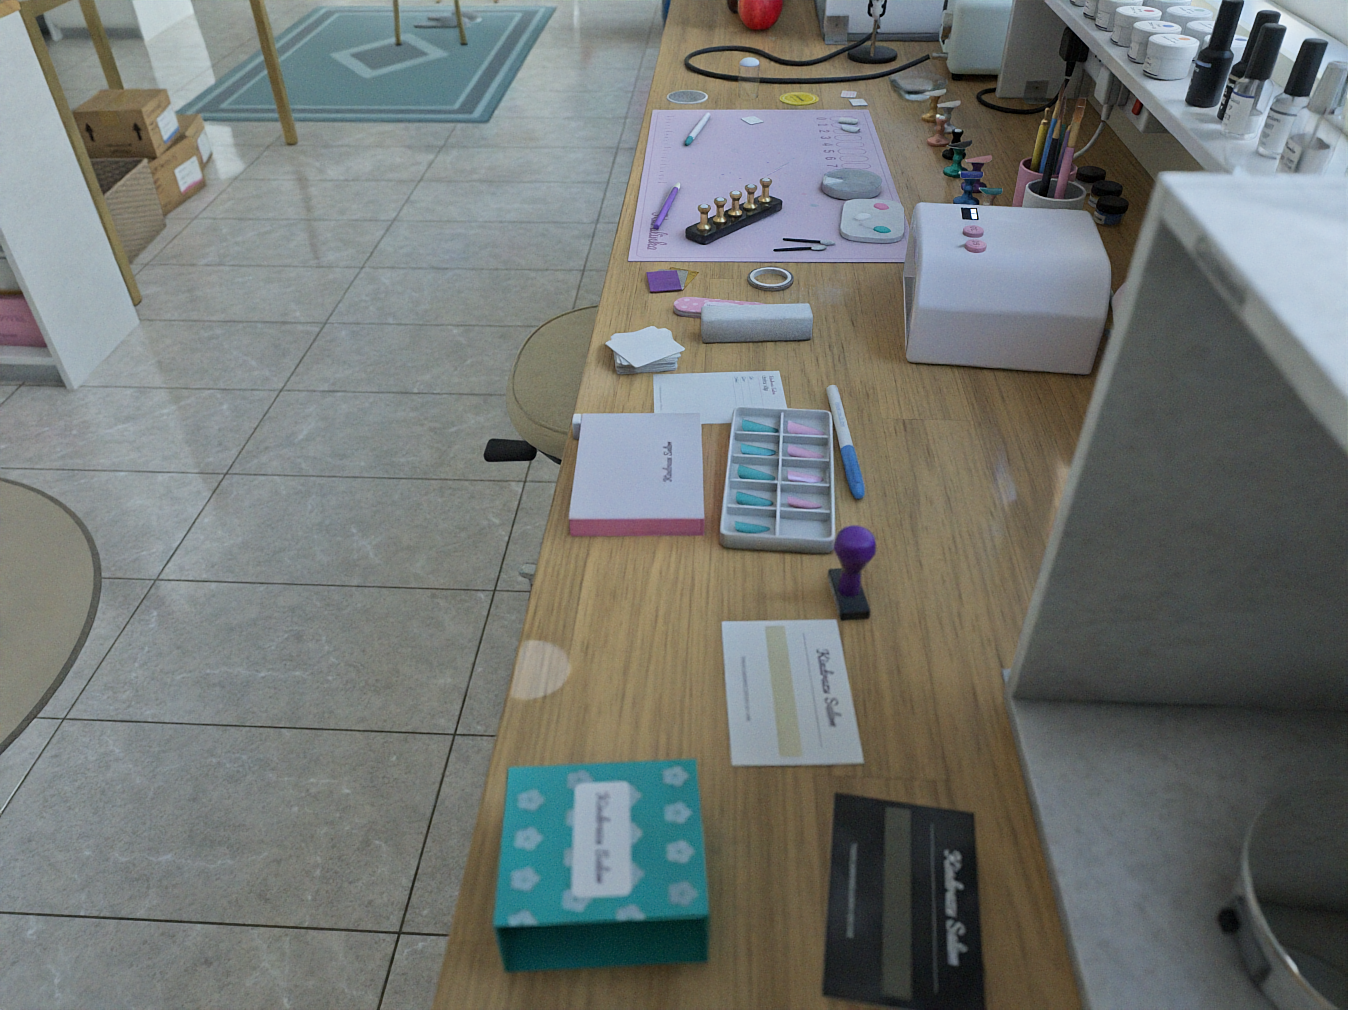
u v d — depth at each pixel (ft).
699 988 1.442
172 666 5.255
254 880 4.298
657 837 1.484
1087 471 1.472
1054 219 2.799
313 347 7.809
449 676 5.175
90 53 14.400
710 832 1.639
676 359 2.736
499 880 1.434
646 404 2.623
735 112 4.405
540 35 14.810
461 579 5.740
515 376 4.232
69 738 4.900
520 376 4.218
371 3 16.496
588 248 9.126
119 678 5.196
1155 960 1.425
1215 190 1.187
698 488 2.260
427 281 8.659
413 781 4.678
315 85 13.010
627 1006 1.424
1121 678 1.744
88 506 6.308
